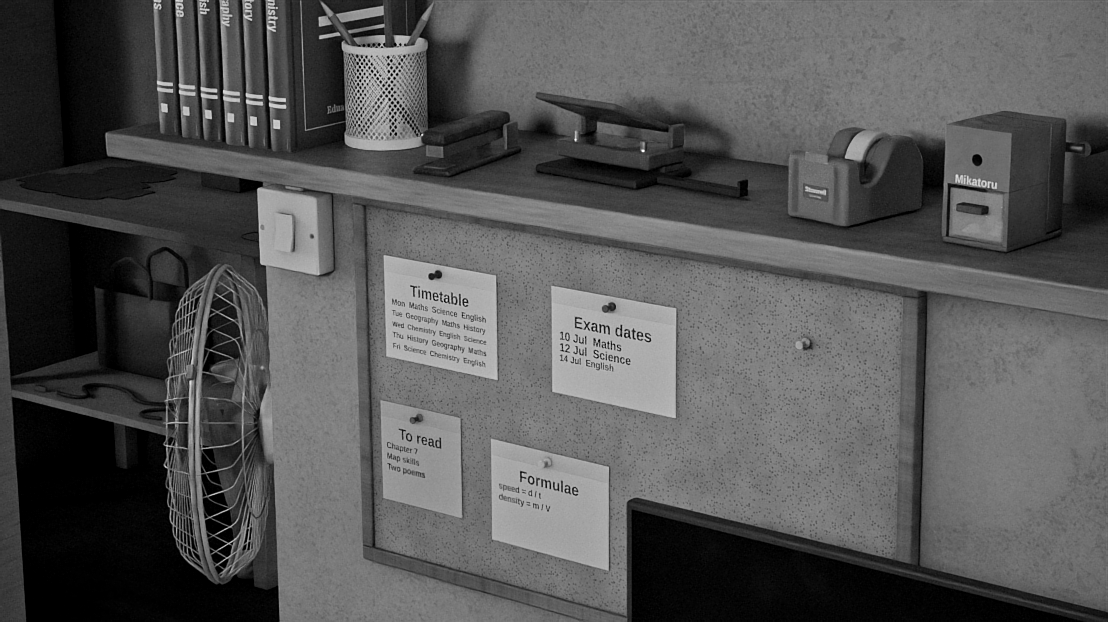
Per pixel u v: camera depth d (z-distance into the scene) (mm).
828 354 2236
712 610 2155
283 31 2280
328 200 2588
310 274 2639
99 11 5685
